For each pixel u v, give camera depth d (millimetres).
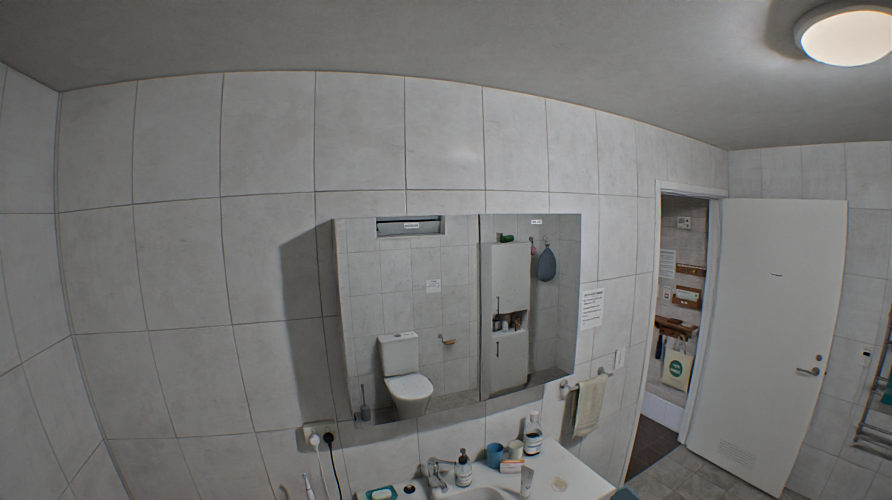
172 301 874
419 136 1135
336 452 1131
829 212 1283
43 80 525
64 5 330
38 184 587
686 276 2461
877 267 1100
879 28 297
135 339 826
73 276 720
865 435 1056
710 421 2063
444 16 715
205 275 912
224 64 810
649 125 1601
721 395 1999
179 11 509
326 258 1060
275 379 1026
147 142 791
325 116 1007
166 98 796
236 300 958
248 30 663
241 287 962
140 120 770
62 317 688
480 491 1210
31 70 455
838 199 1310
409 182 1140
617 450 1807
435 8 678
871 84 570
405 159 1127
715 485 1765
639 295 1680
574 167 1411
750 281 1821
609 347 1626
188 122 838
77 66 546
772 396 1616
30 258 559
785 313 1578
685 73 915
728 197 2053
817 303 1374
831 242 1285
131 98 745
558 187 1385
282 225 996
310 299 1053
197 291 905
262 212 967
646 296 1708
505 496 1147
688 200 2392
